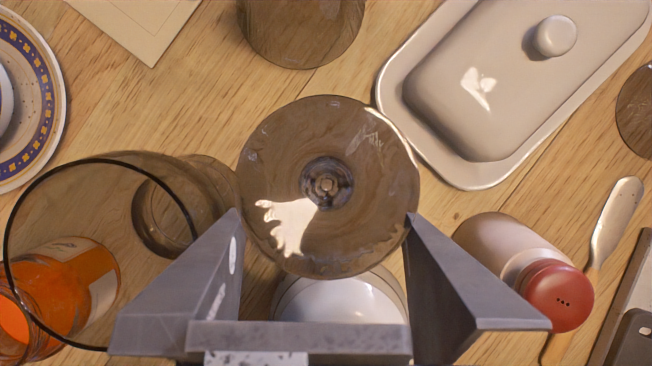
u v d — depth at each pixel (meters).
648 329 0.351
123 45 0.343
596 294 0.364
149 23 0.342
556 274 0.251
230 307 0.171
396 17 0.345
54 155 0.356
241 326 0.110
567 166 0.354
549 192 0.356
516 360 0.369
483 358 0.369
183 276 0.137
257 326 0.110
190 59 0.348
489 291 0.133
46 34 0.348
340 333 0.110
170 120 0.353
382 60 0.348
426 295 0.166
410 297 0.191
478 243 0.319
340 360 0.112
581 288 0.251
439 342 0.148
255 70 0.349
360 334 0.110
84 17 0.346
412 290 0.187
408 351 0.108
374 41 0.347
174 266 0.144
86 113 0.352
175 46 0.348
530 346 0.368
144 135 0.354
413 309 0.185
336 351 0.108
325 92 0.350
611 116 0.351
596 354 0.361
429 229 0.186
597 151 0.353
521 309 0.124
